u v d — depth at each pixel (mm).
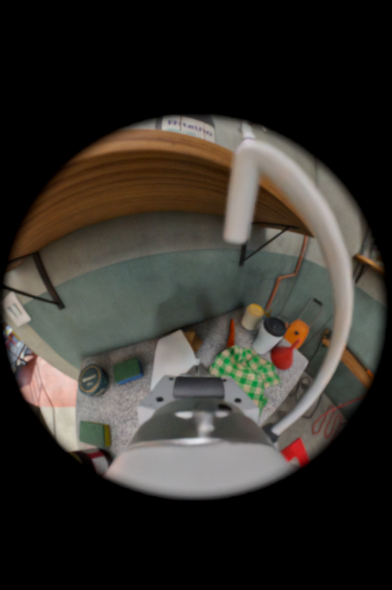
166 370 265
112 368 289
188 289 365
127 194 76
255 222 261
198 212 227
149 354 353
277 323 288
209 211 212
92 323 261
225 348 375
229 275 411
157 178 58
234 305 545
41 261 95
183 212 218
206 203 149
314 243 551
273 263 509
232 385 92
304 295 809
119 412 181
